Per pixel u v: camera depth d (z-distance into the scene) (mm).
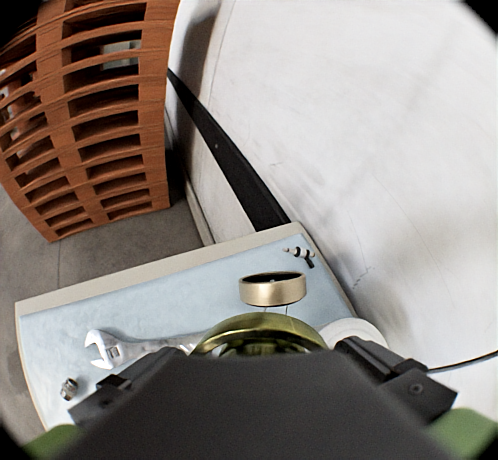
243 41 351
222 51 464
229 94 521
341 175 285
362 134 223
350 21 119
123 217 1179
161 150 919
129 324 189
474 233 108
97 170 830
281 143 392
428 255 178
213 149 699
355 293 316
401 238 215
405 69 111
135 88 756
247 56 369
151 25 295
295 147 359
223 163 644
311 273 319
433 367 152
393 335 241
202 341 74
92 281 198
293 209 425
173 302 228
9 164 270
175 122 1541
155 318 207
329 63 205
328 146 288
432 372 153
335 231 332
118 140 858
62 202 768
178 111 1330
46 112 300
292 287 195
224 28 392
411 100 131
